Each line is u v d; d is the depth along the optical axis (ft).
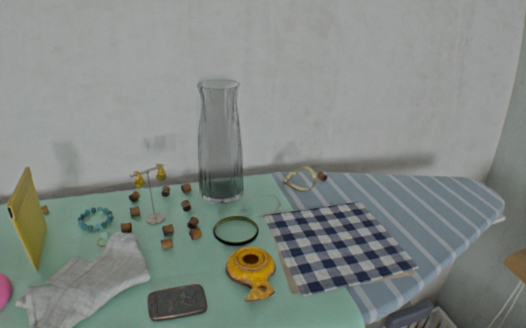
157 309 1.225
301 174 2.265
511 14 2.432
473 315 3.504
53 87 1.797
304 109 2.321
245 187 2.096
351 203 1.945
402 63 2.365
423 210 1.891
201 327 1.182
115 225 1.717
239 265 1.369
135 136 2.079
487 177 3.277
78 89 1.848
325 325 1.207
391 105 2.506
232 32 1.955
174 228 1.715
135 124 2.045
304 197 2.012
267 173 2.281
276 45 2.063
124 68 1.875
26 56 1.668
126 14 1.742
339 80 2.291
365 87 2.372
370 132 2.565
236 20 1.928
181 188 2.027
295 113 2.316
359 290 1.362
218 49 1.979
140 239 1.626
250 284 1.335
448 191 2.082
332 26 2.100
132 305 1.258
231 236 1.672
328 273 1.437
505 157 3.019
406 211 1.884
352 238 1.661
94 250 1.533
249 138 2.307
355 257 1.536
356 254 1.554
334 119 2.423
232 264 1.389
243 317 1.230
